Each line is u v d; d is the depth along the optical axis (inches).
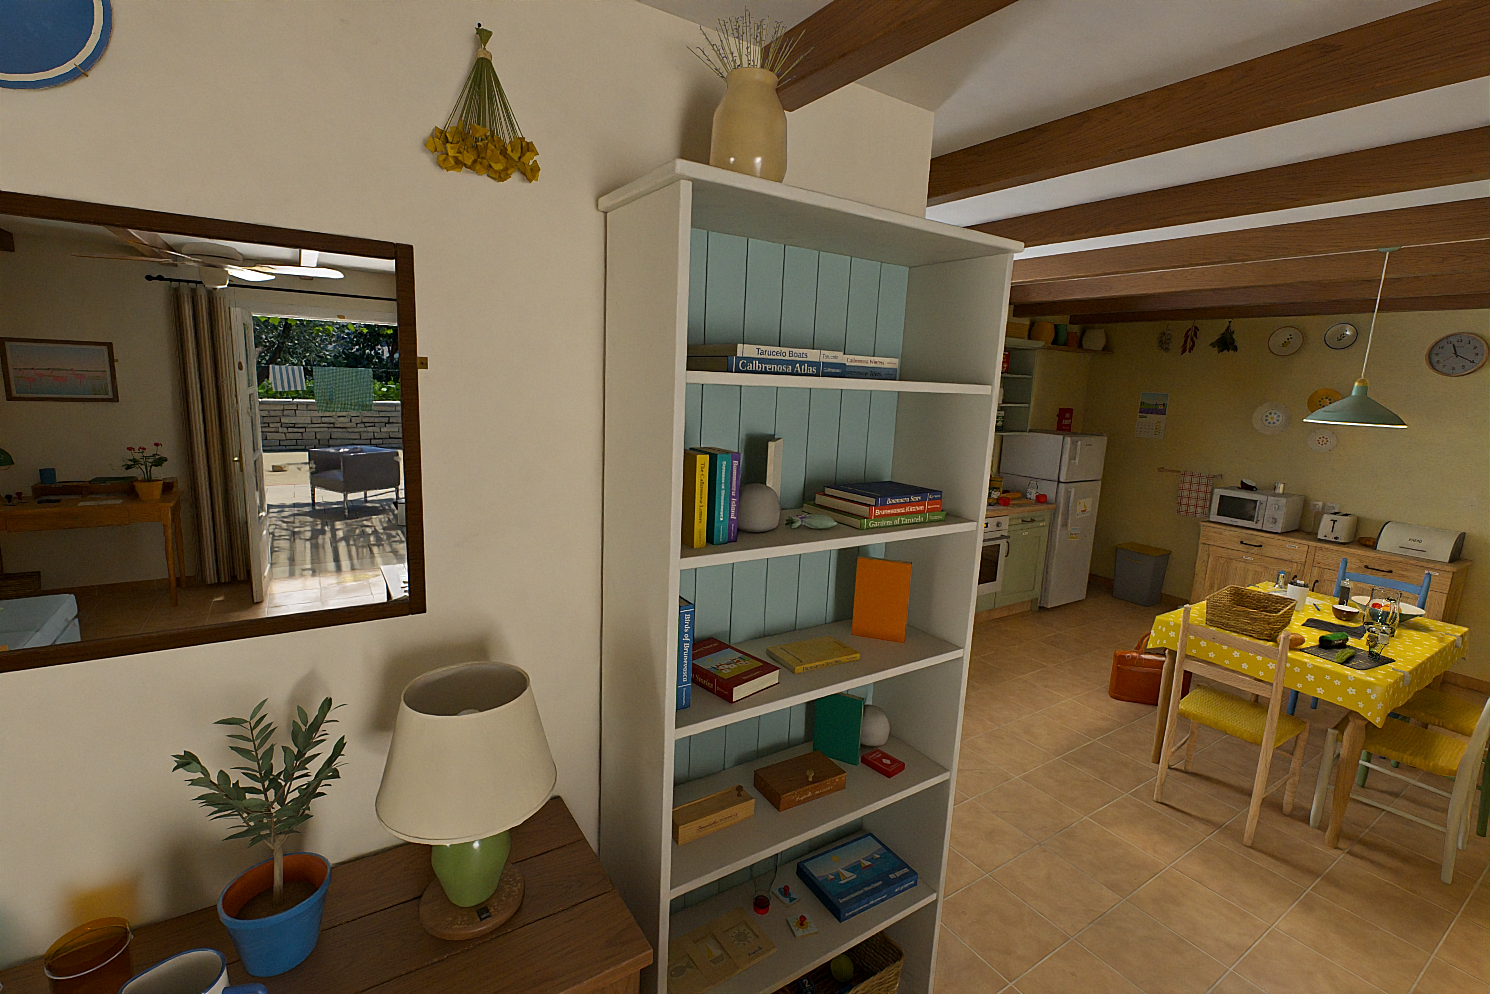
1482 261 110.54
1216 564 203.07
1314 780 126.70
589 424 54.47
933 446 68.40
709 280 57.27
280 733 46.06
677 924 65.57
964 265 64.04
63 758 40.03
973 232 55.82
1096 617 212.91
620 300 50.54
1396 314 178.97
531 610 54.42
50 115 35.39
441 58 44.60
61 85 35.42
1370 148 73.36
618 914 45.84
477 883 43.88
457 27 44.81
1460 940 90.13
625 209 48.90
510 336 49.97
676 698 51.22
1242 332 208.25
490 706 49.02
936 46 55.60
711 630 63.59
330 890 46.77
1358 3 46.96
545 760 44.54
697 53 54.22
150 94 37.32
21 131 34.92
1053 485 210.84
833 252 63.74
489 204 47.68
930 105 67.39
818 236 56.93
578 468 54.59
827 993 73.92
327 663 46.93
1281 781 111.23
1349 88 50.36
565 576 55.54
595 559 56.76
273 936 39.04
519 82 47.42
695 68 54.34
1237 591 130.57
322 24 40.91
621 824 56.33
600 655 58.54
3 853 39.27
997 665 172.59
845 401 67.98
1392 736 109.33
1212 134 59.35
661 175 42.28
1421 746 106.19
